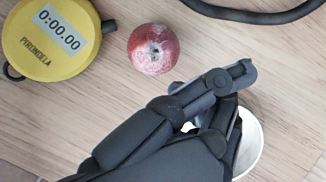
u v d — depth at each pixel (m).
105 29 0.332
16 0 0.325
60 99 0.354
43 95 0.350
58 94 0.352
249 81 0.231
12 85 0.343
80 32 0.325
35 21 0.316
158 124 0.197
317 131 0.410
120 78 0.358
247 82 0.231
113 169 0.184
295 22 0.374
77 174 0.183
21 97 0.347
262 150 0.405
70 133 0.364
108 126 0.368
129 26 0.347
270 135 0.402
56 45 0.325
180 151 0.196
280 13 0.356
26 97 0.348
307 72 0.390
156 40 0.320
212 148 0.206
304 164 0.418
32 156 0.363
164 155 0.192
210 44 0.365
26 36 0.318
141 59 0.323
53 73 0.330
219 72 0.221
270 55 0.378
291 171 0.418
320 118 0.407
